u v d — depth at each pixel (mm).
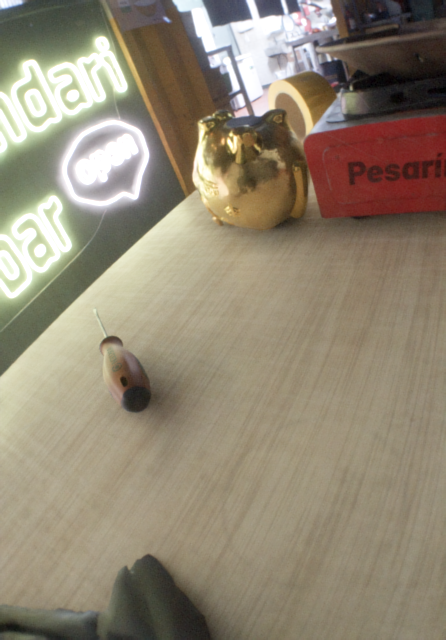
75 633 100
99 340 318
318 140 274
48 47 966
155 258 408
